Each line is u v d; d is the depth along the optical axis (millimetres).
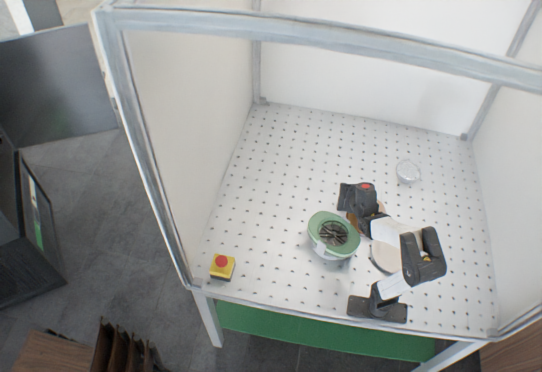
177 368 1726
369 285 1201
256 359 1773
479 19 1241
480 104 1523
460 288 1188
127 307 1920
